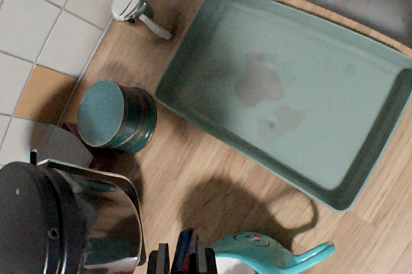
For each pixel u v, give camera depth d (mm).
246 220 395
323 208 355
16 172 286
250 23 421
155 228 453
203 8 426
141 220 461
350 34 335
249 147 397
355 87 351
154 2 425
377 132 334
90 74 556
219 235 408
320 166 359
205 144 433
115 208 338
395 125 299
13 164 292
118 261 321
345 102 355
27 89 486
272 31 406
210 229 415
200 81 444
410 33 559
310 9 389
